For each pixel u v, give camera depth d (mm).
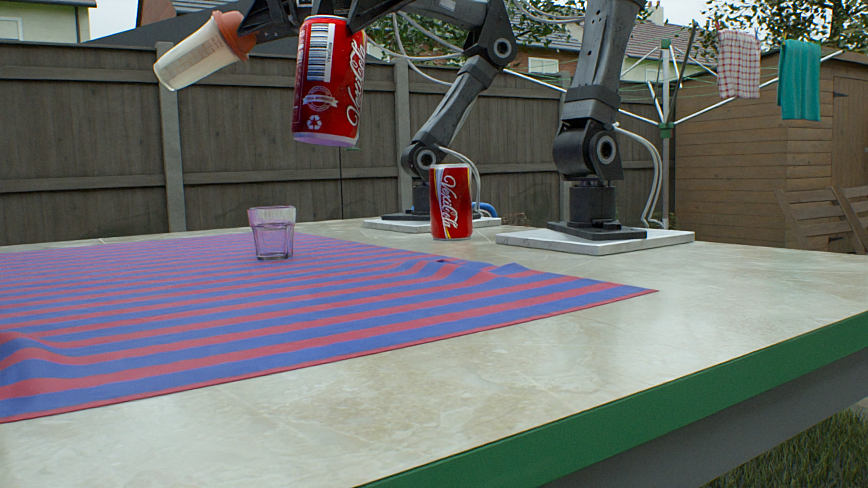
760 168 5764
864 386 475
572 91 868
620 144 6235
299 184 4515
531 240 854
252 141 4311
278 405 299
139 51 3883
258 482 223
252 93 4281
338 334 426
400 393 311
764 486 1814
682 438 342
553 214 5835
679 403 321
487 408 287
